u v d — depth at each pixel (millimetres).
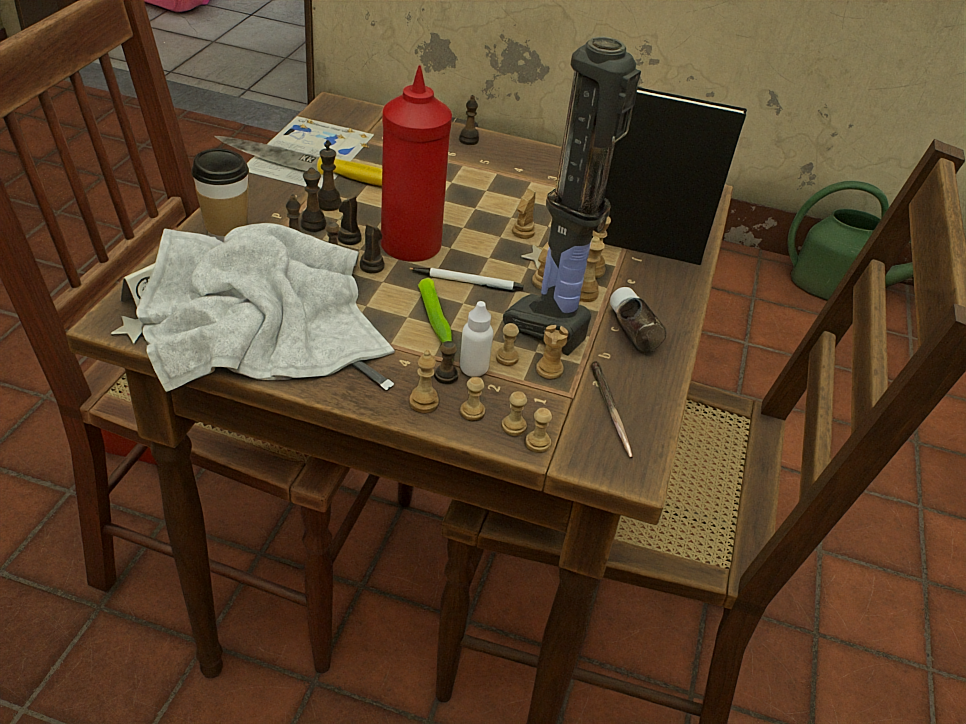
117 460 1867
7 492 1785
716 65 2381
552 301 1047
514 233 1245
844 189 2359
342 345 1034
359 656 1592
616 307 1114
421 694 1550
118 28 1306
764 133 2452
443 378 1013
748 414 1440
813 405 1223
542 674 1230
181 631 1598
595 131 897
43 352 1272
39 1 2976
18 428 1907
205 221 1152
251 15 3563
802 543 1093
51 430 1911
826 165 2454
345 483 1875
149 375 1084
